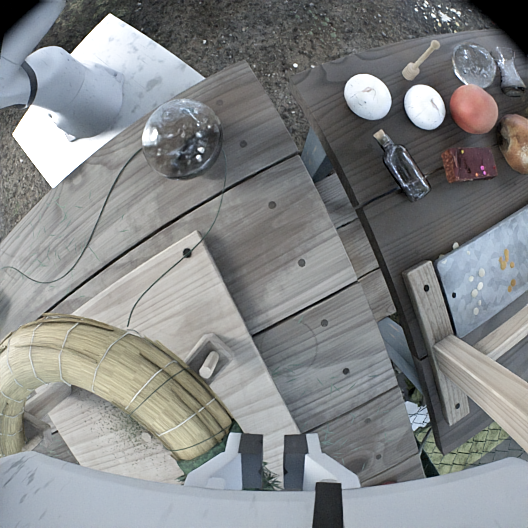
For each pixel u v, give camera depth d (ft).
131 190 1.078
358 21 3.048
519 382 0.791
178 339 1.130
